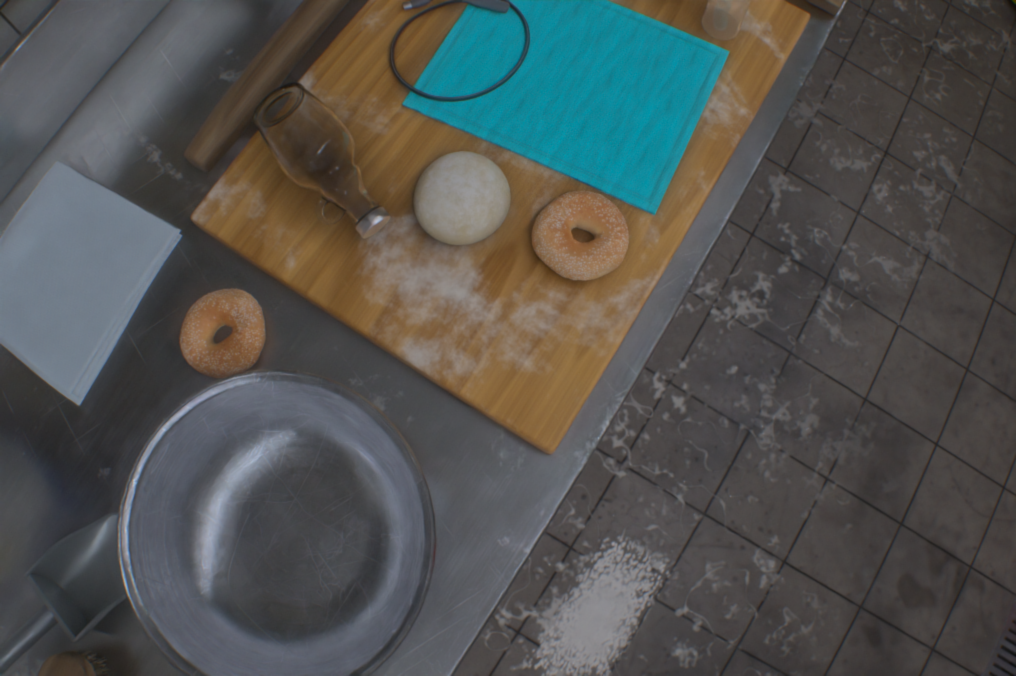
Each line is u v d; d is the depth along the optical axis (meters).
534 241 0.651
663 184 0.681
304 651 0.575
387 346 0.644
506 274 0.661
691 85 0.712
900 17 1.797
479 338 0.645
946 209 1.640
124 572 0.526
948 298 1.578
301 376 0.572
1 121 0.660
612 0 0.746
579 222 0.656
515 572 0.618
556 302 0.654
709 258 1.601
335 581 0.612
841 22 1.787
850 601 1.399
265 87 0.716
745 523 1.446
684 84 0.712
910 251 1.609
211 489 0.620
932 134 1.697
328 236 0.671
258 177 0.689
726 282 1.586
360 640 0.570
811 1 0.778
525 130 0.696
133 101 0.747
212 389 0.569
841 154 1.676
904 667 1.359
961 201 1.646
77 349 0.662
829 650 1.373
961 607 1.389
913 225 1.627
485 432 0.651
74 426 0.649
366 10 0.742
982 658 1.358
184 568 0.587
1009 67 1.762
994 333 1.555
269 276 0.690
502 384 0.634
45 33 0.652
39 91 0.685
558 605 1.404
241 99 0.702
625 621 1.395
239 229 0.674
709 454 1.485
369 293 0.656
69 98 0.728
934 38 1.781
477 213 0.631
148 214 0.704
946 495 1.456
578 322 0.649
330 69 0.722
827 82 1.732
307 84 0.717
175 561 0.582
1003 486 1.459
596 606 1.403
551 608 1.403
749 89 0.716
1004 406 1.508
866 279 1.590
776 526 1.444
